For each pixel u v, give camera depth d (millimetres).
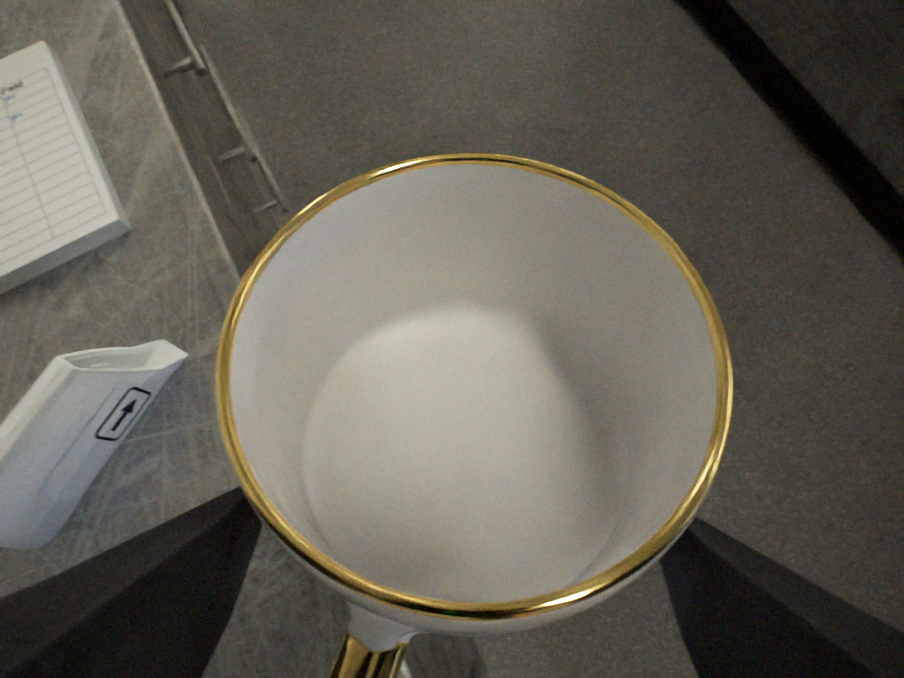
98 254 233
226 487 201
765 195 1226
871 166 1162
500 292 147
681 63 1341
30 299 228
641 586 1010
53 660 56
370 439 142
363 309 140
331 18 1441
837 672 62
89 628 61
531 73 1356
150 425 210
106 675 64
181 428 209
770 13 1142
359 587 73
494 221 124
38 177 235
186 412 211
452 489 136
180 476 204
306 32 1432
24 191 233
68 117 243
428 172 110
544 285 137
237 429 85
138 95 256
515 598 123
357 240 119
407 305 150
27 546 187
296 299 115
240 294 94
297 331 120
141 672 70
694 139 1278
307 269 113
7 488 169
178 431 209
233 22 1455
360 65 1392
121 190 241
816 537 1018
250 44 1431
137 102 255
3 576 197
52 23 272
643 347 118
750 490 1048
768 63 1275
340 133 1335
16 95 248
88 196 231
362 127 1337
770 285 1165
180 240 233
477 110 1333
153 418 211
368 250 124
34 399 170
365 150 1317
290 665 183
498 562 128
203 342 219
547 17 1404
